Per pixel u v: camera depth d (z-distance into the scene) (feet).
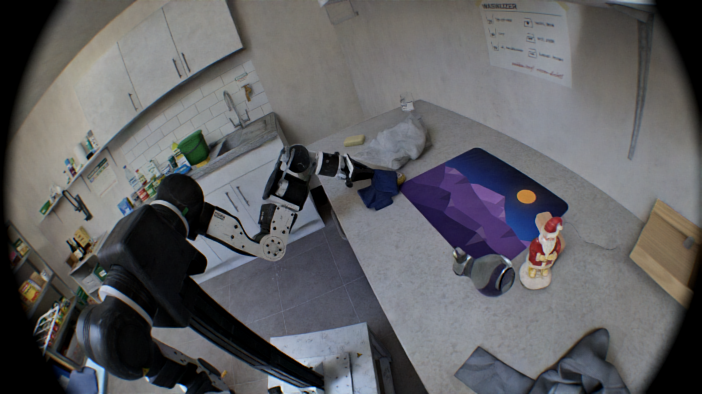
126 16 3.567
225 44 4.611
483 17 1.827
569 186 1.573
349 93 7.143
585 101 1.267
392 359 3.623
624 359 0.503
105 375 1.288
